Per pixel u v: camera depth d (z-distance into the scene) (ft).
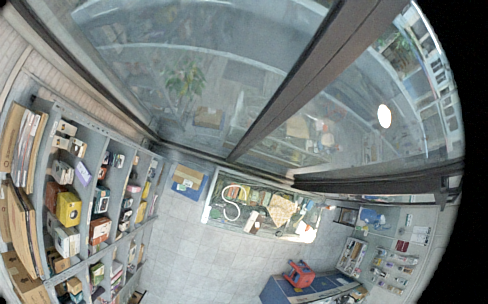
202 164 7.064
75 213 1.726
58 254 1.419
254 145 3.014
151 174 5.359
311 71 0.805
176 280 5.850
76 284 1.318
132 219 4.015
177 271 5.979
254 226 3.500
